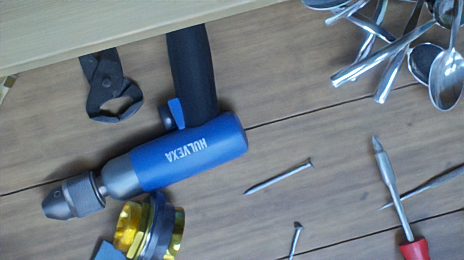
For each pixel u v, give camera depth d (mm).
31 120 672
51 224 669
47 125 672
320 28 677
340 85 649
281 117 674
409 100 675
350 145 673
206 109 642
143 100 665
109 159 672
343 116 674
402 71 676
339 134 674
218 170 672
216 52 675
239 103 674
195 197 671
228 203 671
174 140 636
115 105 673
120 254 656
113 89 662
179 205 671
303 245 670
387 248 670
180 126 646
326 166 673
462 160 673
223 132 633
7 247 669
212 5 325
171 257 618
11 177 671
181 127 646
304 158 673
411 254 647
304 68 675
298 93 675
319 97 675
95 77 662
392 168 657
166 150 633
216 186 671
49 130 672
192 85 642
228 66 675
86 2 324
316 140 673
